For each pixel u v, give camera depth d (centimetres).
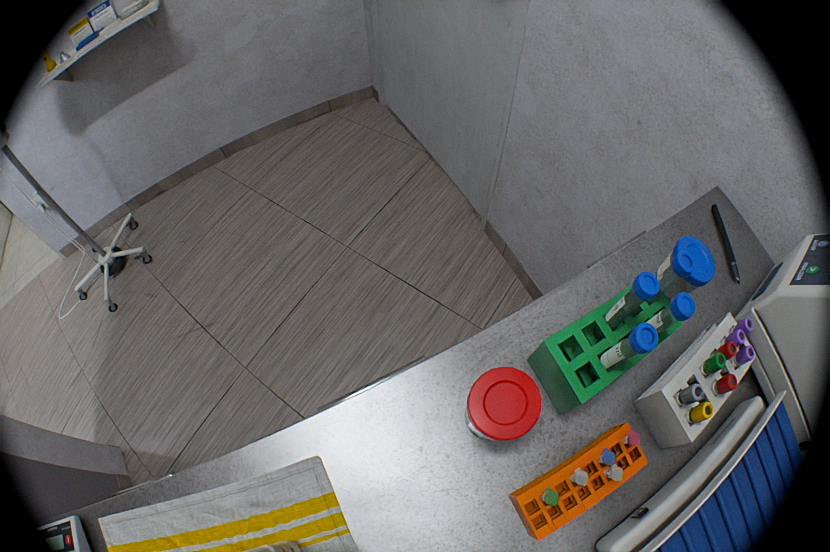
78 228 121.5
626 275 41.1
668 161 57.4
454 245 148.9
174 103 136.1
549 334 38.5
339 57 161.3
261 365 131.1
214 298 143.3
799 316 24.4
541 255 120.2
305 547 30.1
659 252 42.3
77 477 81.9
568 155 85.2
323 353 132.4
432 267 145.1
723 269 40.9
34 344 136.4
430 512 31.6
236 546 29.9
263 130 176.6
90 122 114.7
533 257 125.6
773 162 34.8
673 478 29.2
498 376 29.9
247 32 126.8
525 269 134.3
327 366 130.4
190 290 145.4
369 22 145.5
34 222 127.8
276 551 24.3
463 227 152.3
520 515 30.1
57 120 101.3
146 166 153.4
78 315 142.8
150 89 122.8
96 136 122.2
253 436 120.1
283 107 171.6
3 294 152.6
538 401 28.8
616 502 30.4
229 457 34.1
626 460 29.8
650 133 58.2
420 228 152.8
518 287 140.3
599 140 72.7
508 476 32.7
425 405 36.1
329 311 139.1
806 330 23.6
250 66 142.5
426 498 32.2
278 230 155.6
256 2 116.2
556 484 29.4
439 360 38.0
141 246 157.3
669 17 38.5
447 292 140.5
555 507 29.7
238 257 150.9
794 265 28.0
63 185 127.4
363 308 139.1
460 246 148.6
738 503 21.2
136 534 29.4
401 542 30.4
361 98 189.5
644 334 24.8
